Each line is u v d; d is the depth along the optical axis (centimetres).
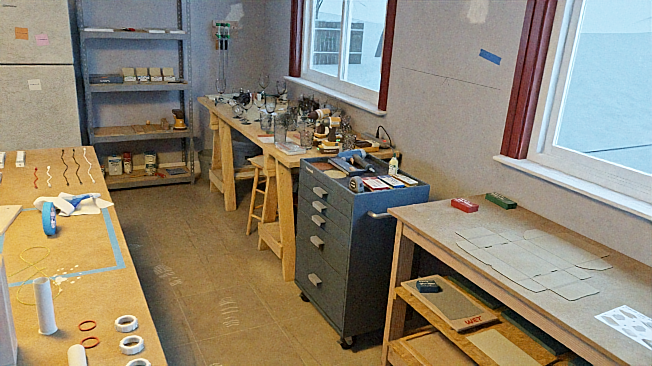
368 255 254.6
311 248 286.8
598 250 206.4
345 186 255.6
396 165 273.8
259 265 355.5
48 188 235.1
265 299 316.0
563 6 225.1
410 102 318.9
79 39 444.5
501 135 256.7
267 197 351.3
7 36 352.5
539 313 171.4
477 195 260.1
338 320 266.4
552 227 226.7
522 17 238.2
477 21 263.0
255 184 385.0
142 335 139.2
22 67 362.3
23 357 128.3
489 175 266.6
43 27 360.4
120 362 128.7
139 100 483.8
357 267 253.9
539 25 229.2
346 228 248.7
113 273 168.6
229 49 506.9
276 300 315.7
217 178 448.4
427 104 304.7
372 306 267.2
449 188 295.1
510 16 244.2
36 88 370.2
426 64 301.8
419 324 300.7
